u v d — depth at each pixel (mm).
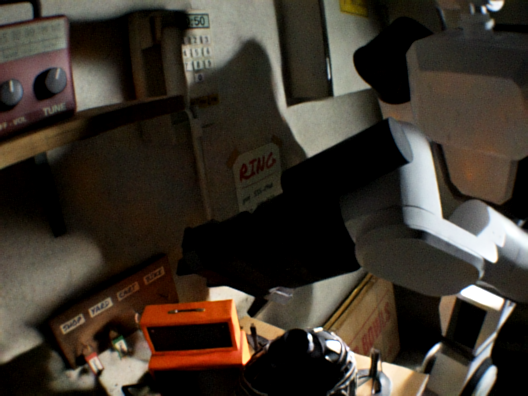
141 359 651
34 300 469
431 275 252
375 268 258
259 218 325
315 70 857
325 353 441
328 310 1288
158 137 572
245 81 785
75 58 474
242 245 337
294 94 918
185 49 594
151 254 650
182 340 540
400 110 709
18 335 443
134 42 529
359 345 1327
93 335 549
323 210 287
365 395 608
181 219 698
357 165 243
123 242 599
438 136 537
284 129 925
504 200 499
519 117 392
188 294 736
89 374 555
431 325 1708
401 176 254
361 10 933
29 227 458
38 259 474
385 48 608
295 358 431
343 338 1234
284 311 1045
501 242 257
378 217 240
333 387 430
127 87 561
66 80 329
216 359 544
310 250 288
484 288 1466
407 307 1765
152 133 579
